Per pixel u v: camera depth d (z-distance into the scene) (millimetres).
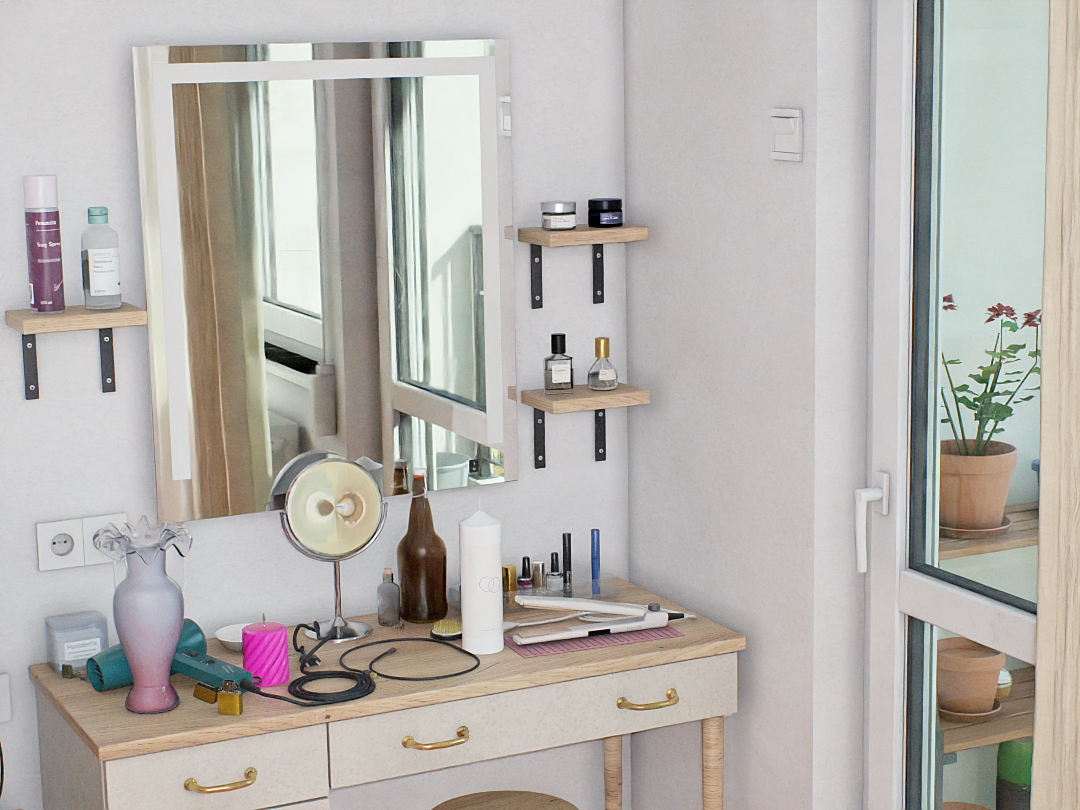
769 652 3534
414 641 3554
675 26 3614
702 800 3794
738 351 3530
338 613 3603
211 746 3147
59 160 3359
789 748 3506
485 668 3396
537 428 3822
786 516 3444
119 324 3309
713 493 3652
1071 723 2337
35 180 3253
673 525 3792
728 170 3503
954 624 3192
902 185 3203
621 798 3979
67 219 3379
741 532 3579
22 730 3477
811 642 3413
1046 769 2401
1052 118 2248
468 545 3443
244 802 3185
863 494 3292
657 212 3734
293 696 3271
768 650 3536
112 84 3378
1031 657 3033
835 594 3412
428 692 3287
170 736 3102
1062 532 2311
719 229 3548
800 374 3365
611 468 3914
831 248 3303
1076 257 2238
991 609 3106
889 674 3358
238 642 3495
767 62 3364
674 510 3784
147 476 3507
